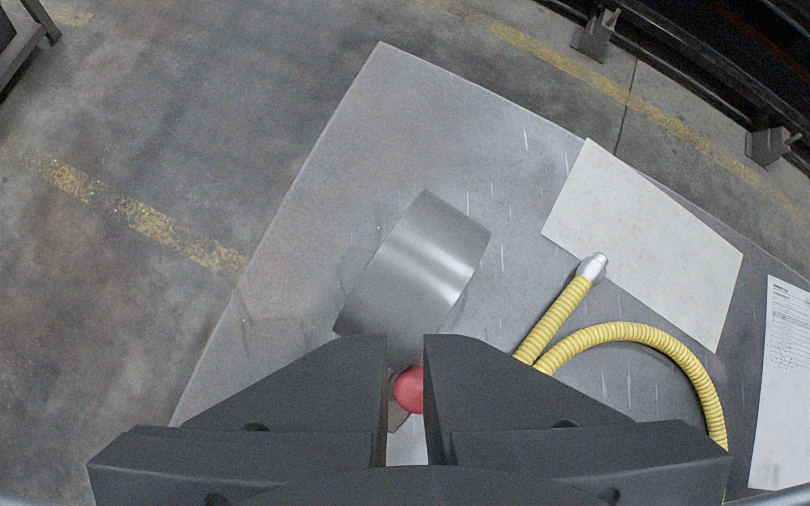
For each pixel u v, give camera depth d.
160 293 1.143
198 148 1.252
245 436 0.057
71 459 1.001
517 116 0.391
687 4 1.459
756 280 0.393
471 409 0.080
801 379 0.375
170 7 1.355
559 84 1.491
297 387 0.091
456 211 0.268
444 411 0.079
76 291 1.106
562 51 1.533
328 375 0.098
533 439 0.056
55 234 1.130
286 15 1.404
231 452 0.052
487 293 0.348
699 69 1.643
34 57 1.243
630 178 0.393
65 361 1.058
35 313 1.072
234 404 0.081
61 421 1.019
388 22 1.451
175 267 1.165
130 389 1.073
